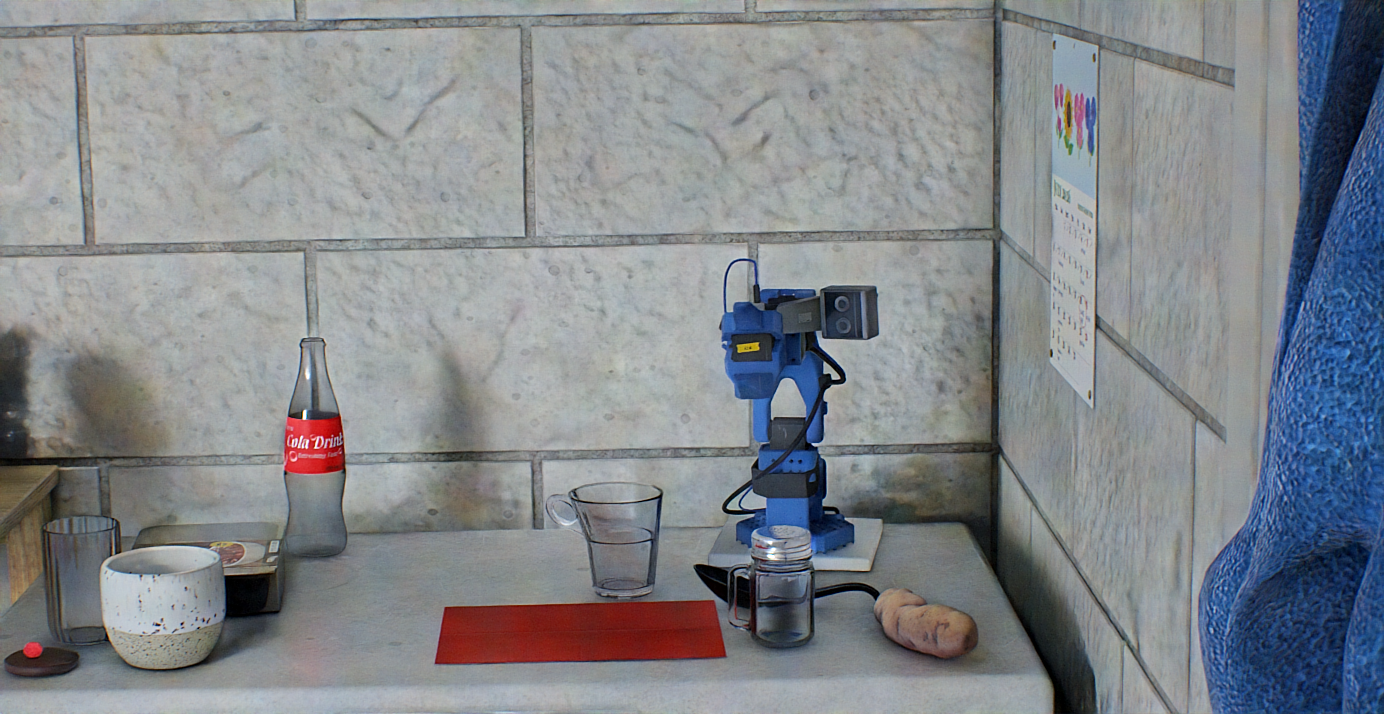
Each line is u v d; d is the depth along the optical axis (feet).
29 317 8.225
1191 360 5.307
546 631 6.830
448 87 8.096
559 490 8.343
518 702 6.351
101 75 8.081
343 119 8.113
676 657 6.572
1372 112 3.070
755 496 8.351
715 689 6.358
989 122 8.127
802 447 7.338
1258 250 4.507
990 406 8.300
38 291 8.209
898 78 8.100
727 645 6.687
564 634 6.799
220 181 8.147
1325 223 3.154
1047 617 7.317
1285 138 4.363
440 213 8.171
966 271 8.217
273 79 8.087
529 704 6.350
